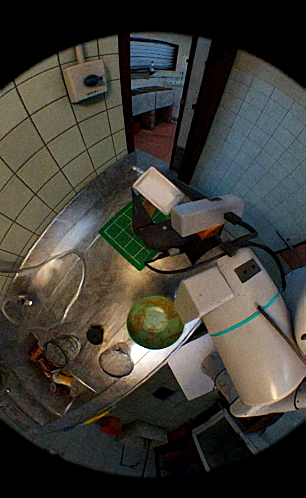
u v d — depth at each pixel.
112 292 0.459
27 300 0.395
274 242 1.323
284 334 0.069
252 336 0.089
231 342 0.102
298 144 0.372
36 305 0.425
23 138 0.129
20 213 0.260
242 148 0.797
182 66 0.860
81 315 0.433
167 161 1.678
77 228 0.505
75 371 0.373
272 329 0.082
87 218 0.515
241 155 0.864
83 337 0.415
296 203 0.759
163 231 0.192
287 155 0.526
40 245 0.397
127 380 0.381
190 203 0.139
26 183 0.223
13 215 0.240
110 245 0.494
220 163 1.099
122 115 0.286
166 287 0.470
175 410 0.953
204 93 0.477
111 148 0.382
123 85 0.174
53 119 0.151
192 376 0.527
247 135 0.657
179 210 0.130
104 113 0.239
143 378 0.387
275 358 0.067
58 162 0.267
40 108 0.100
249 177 0.992
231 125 0.671
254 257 0.127
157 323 0.375
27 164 0.190
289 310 0.098
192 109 0.684
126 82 0.167
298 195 0.690
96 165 0.394
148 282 0.471
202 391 0.499
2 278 0.287
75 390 0.497
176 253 0.185
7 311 0.345
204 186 1.525
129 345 0.419
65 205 0.407
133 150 0.468
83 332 0.419
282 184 0.762
